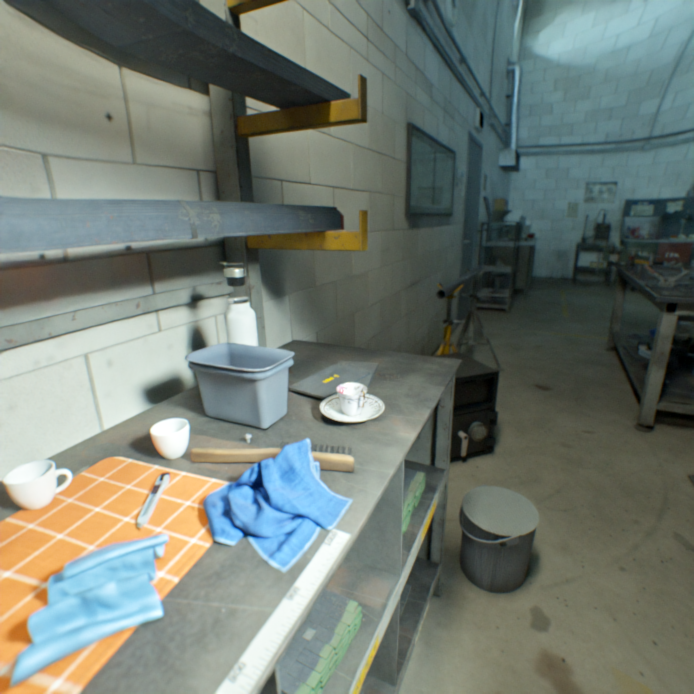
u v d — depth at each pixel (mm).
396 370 1154
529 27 7664
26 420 804
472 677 1197
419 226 3072
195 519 591
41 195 778
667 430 2550
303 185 1597
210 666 393
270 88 872
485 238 6315
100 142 866
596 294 7033
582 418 2736
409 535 1049
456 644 1295
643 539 1693
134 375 1022
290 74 822
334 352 1323
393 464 714
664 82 7162
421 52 2665
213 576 498
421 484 1179
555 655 1254
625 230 7907
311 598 467
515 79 6563
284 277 1552
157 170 1006
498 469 2205
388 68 2204
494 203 6787
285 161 1474
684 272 2337
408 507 1082
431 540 1424
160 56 679
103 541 549
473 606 1426
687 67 7055
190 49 653
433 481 1259
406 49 2417
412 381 1074
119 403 994
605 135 7624
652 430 2555
